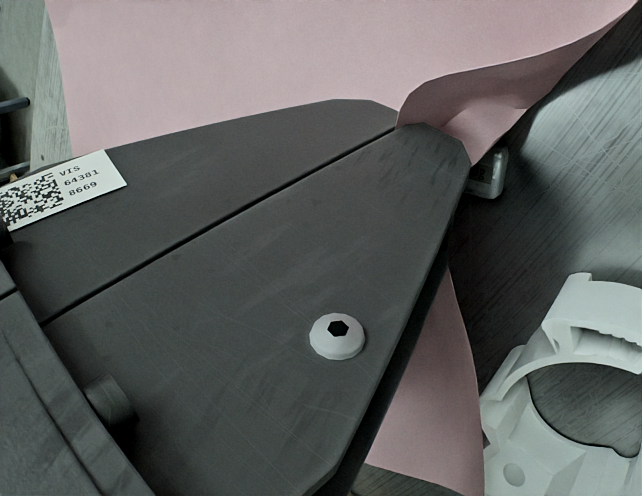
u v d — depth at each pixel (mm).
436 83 80
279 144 86
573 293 90
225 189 76
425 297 90
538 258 103
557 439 111
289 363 54
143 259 64
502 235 107
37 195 74
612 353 80
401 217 72
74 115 197
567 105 89
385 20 102
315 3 112
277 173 79
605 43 80
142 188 76
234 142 86
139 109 169
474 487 94
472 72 73
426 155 85
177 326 57
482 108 92
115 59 168
